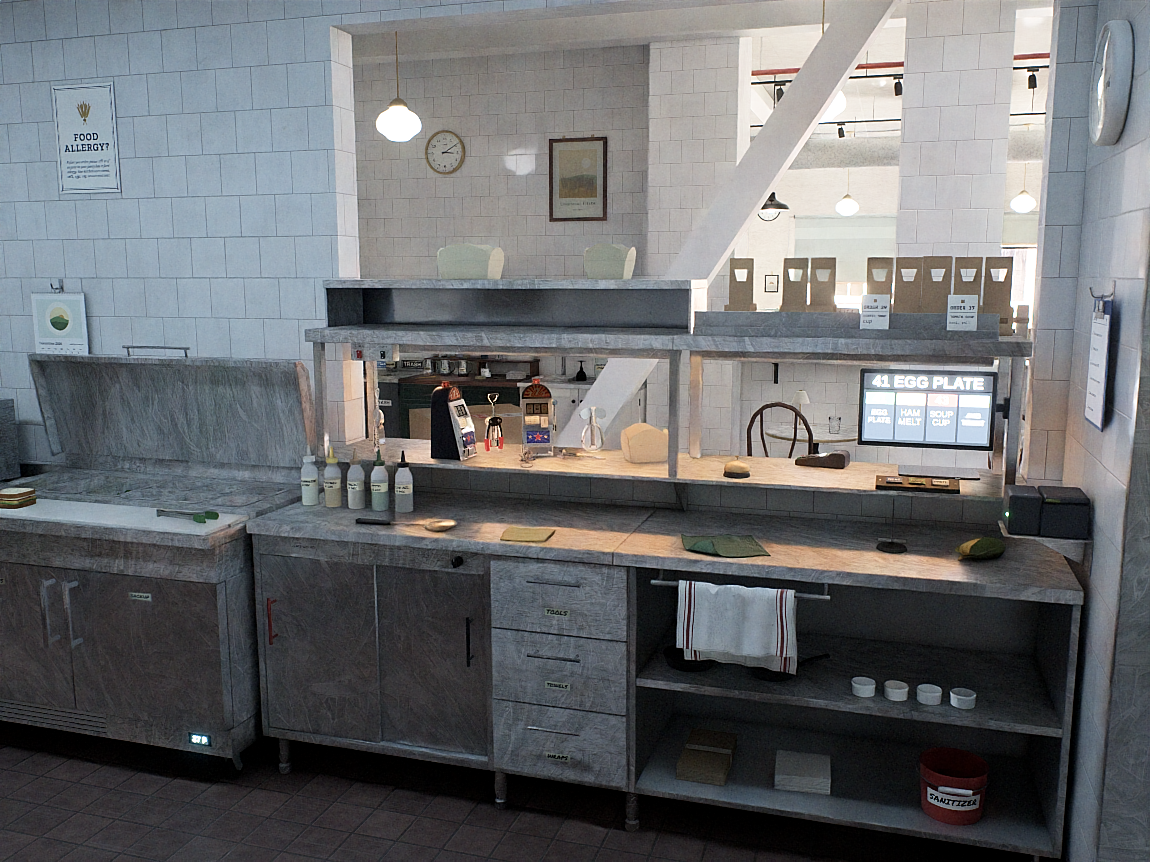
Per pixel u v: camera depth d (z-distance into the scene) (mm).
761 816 3225
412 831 3141
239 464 3916
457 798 3339
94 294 4095
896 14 6413
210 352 3971
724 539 3071
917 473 3236
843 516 3329
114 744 3726
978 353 2860
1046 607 3032
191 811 3260
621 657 3000
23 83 4043
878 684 2971
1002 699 2865
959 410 2839
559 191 7754
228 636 3296
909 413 2880
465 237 8054
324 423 3559
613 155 7600
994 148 4609
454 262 3510
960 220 4697
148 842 3082
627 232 7656
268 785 3425
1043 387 3089
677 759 3247
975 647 3243
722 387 7165
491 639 3143
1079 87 2939
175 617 3291
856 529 3202
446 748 3279
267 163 3769
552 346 3237
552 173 7741
